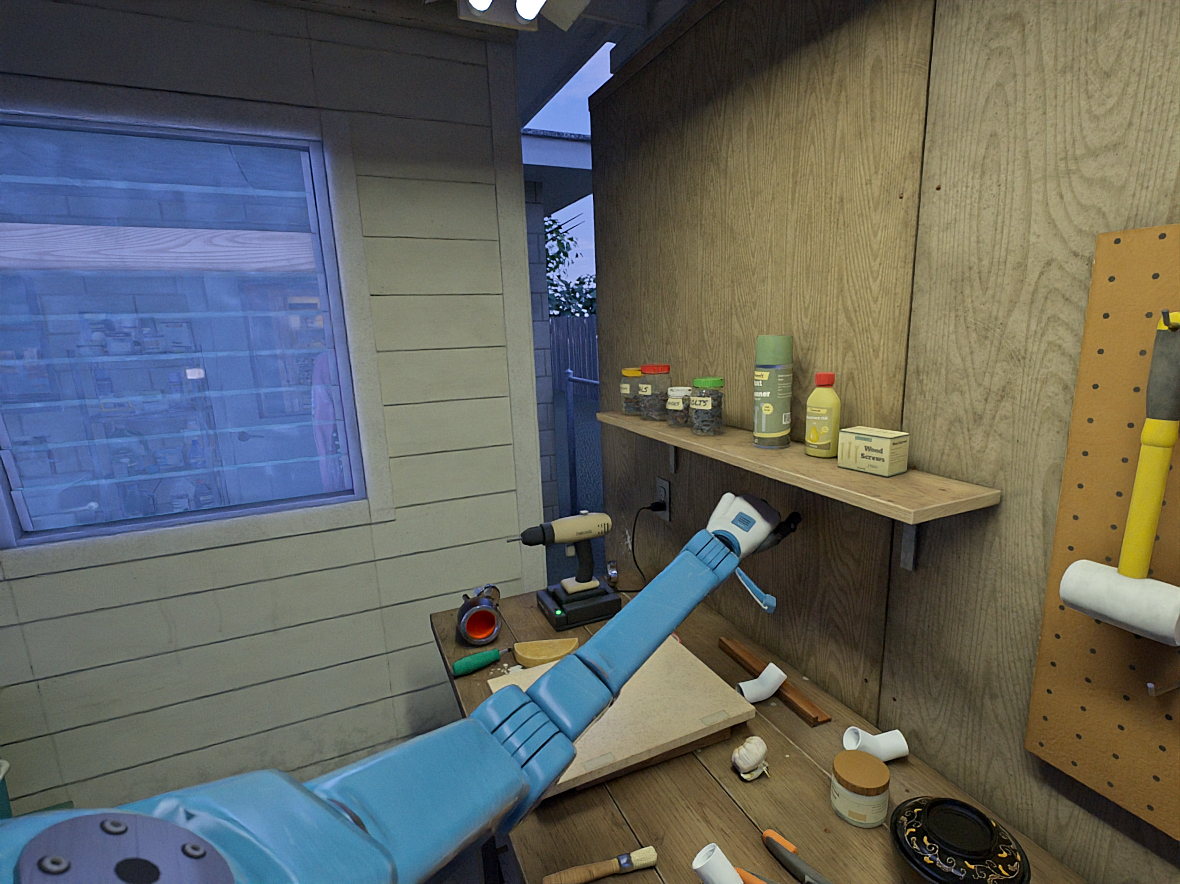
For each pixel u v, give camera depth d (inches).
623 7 57.37
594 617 55.91
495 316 70.30
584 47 70.35
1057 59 26.63
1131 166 24.71
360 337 64.21
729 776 36.85
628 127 62.18
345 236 61.80
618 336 70.30
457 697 46.57
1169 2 23.04
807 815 33.81
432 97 63.07
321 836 11.45
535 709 25.15
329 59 58.69
